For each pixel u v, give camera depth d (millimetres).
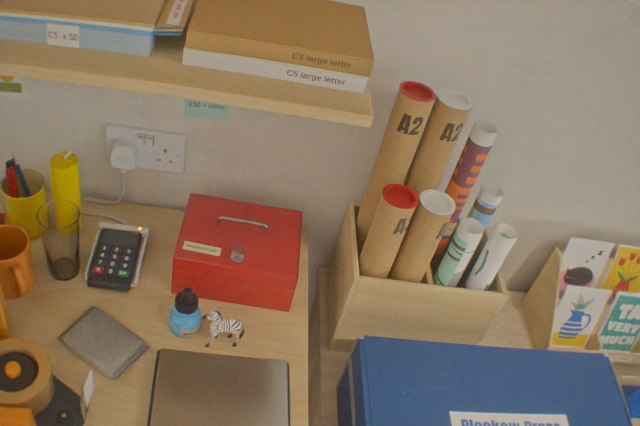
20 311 933
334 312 1124
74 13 724
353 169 1145
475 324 1088
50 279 993
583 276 1232
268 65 768
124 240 1052
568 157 1127
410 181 1038
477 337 1114
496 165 1140
